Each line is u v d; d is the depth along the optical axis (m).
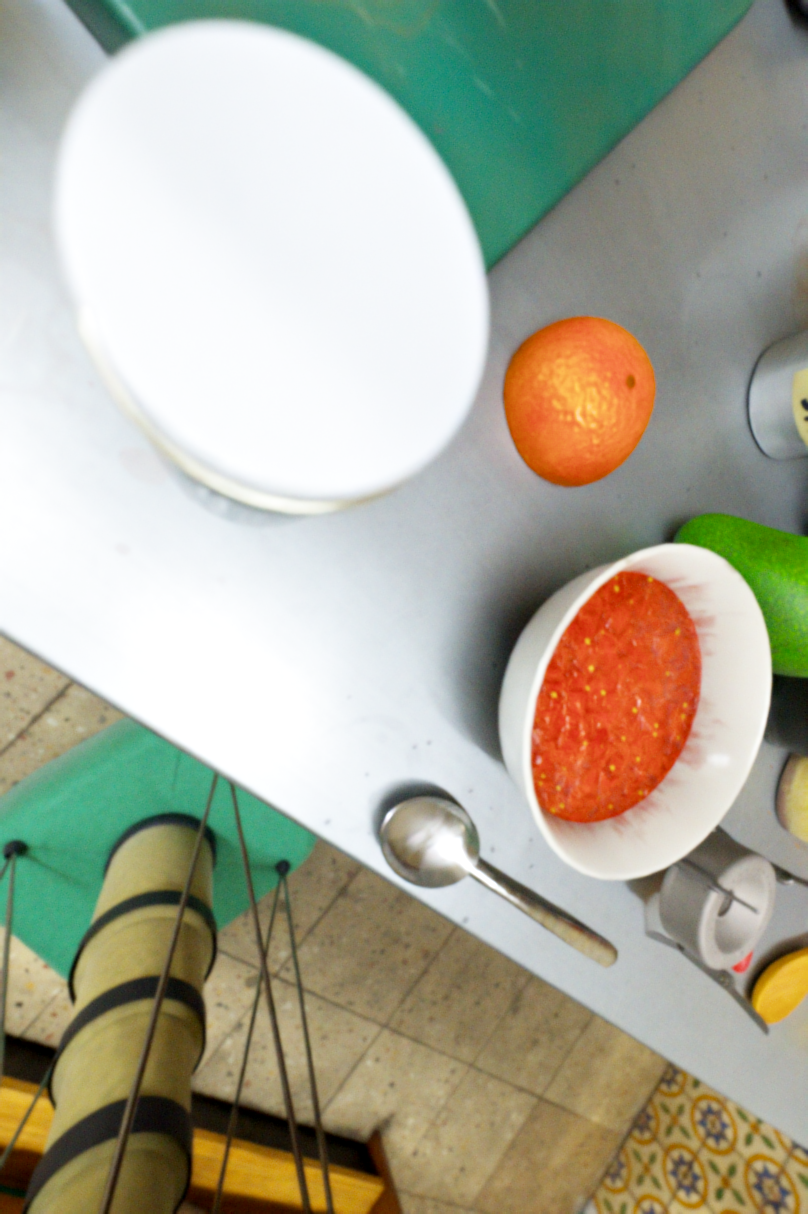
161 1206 0.376
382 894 1.257
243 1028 1.145
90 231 0.057
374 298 0.071
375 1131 1.349
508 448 0.208
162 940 0.586
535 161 0.172
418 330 0.075
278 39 0.062
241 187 0.062
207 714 0.171
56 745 0.909
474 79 0.158
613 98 0.181
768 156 0.249
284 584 0.176
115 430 0.149
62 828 0.776
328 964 1.218
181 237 0.060
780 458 0.279
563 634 0.197
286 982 1.176
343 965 1.237
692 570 0.201
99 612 0.153
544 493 0.219
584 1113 1.743
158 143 0.058
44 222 0.135
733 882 0.243
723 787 0.221
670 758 0.237
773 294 0.265
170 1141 0.408
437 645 0.206
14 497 0.141
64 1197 0.367
